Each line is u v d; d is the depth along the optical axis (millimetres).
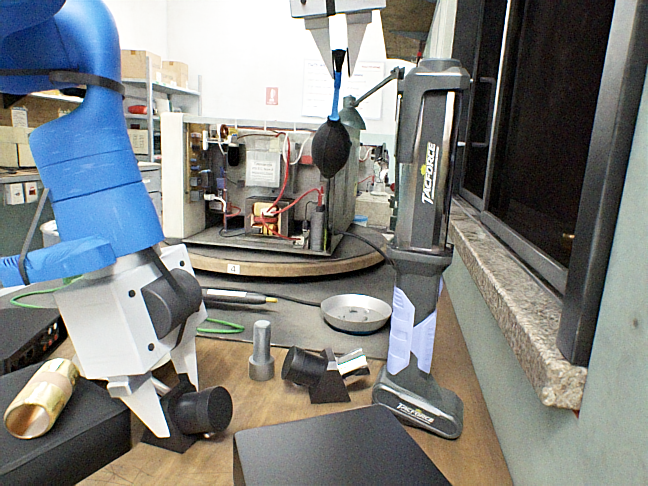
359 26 465
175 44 5003
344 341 594
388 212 1416
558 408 287
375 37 4665
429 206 385
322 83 4829
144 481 339
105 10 320
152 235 346
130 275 327
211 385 476
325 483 296
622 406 213
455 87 357
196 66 5016
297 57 4827
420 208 388
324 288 805
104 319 318
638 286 208
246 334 597
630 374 208
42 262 286
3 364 427
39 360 498
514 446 369
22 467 296
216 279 818
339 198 875
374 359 556
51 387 334
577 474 253
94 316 320
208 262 800
